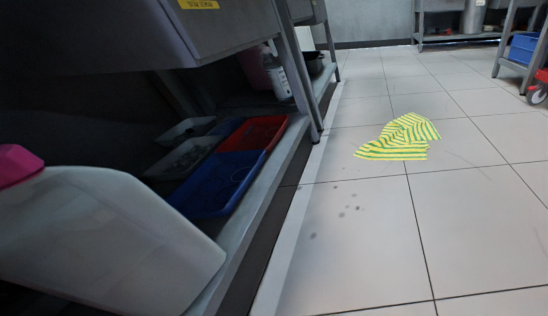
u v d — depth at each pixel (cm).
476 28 263.8
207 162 61.4
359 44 308.3
